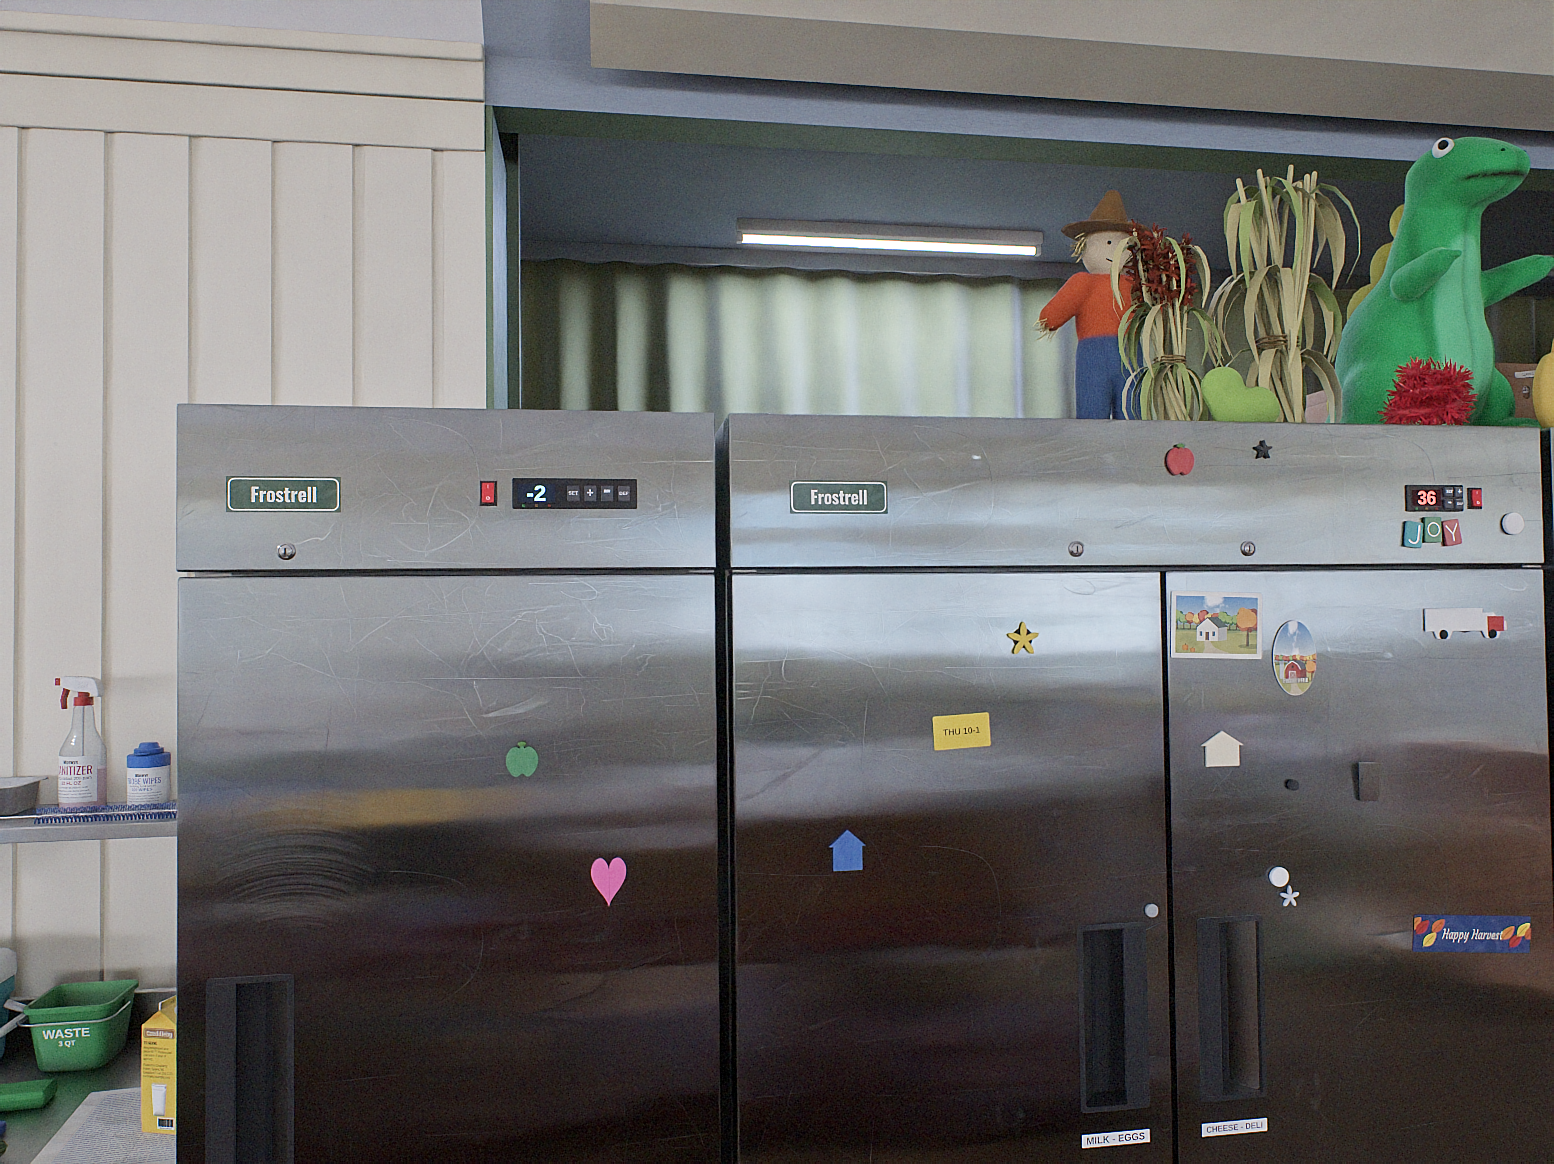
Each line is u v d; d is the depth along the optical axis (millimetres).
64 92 2511
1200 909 1758
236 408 1548
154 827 2234
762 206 4146
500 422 1605
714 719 1643
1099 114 2934
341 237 2614
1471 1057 1827
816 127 2823
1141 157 3036
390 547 1575
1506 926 1843
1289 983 1779
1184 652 1764
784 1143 1641
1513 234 4562
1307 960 1785
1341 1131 1786
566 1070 1593
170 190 2556
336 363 2604
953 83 2703
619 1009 1608
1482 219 4379
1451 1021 1823
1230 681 1778
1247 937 1786
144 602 2521
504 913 1586
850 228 4329
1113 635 1748
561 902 1599
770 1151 1637
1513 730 1858
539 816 1598
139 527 2524
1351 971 1797
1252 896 1773
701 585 1645
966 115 2874
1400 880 1816
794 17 2394
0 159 2500
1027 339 4874
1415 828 1823
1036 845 1717
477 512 1596
